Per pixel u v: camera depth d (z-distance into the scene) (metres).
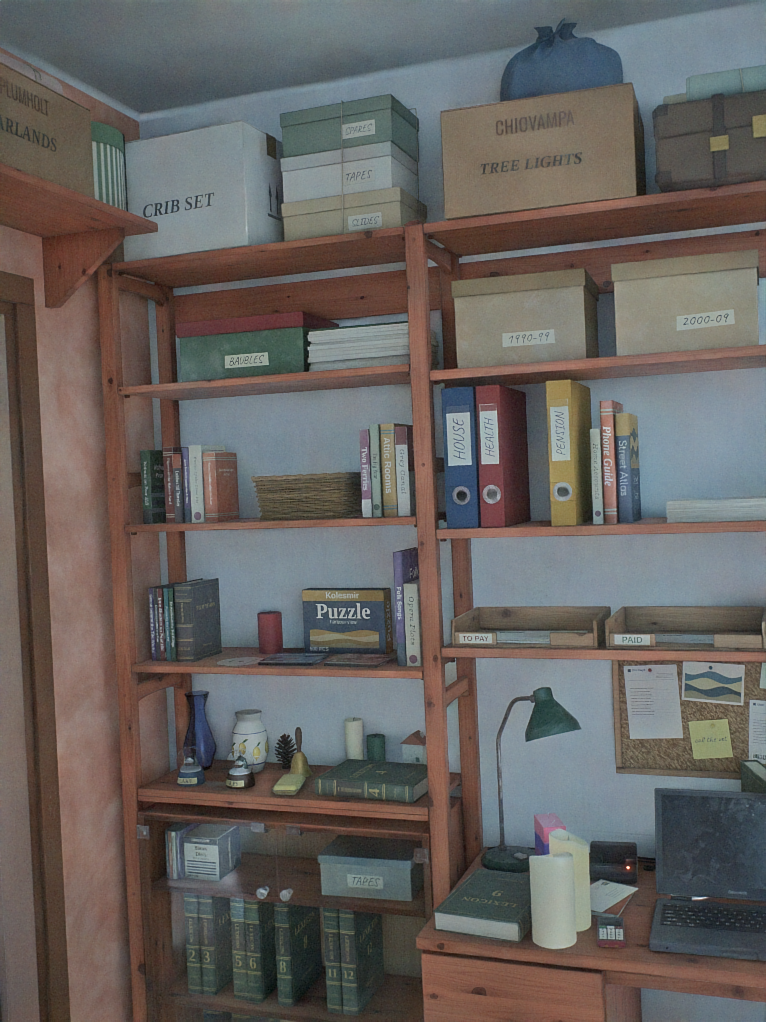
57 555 2.607
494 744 2.727
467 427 2.404
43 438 2.571
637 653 2.289
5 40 2.472
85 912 2.664
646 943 2.126
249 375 2.613
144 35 2.480
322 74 2.764
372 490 2.542
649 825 2.602
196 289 2.971
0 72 2.073
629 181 2.260
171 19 2.402
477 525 2.404
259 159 2.625
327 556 2.865
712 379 2.517
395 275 2.758
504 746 2.718
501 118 2.339
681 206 2.272
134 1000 2.748
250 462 2.933
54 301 2.583
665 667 2.567
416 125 2.621
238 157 2.561
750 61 2.464
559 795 2.675
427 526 2.436
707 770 2.543
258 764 2.820
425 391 2.427
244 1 2.328
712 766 2.539
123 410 2.726
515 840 2.717
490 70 2.670
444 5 2.391
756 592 2.500
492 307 2.396
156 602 2.757
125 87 2.795
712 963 2.029
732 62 2.477
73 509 2.672
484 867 2.571
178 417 2.978
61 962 2.548
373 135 2.530
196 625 2.739
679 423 2.545
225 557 2.969
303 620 2.790
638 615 2.534
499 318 2.392
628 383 2.582
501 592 2.707
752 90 2.201
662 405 2.557
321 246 2.526
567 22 2.509
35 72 2.284
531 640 2.431
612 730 2.624
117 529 2.716
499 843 2.731
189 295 2.963
